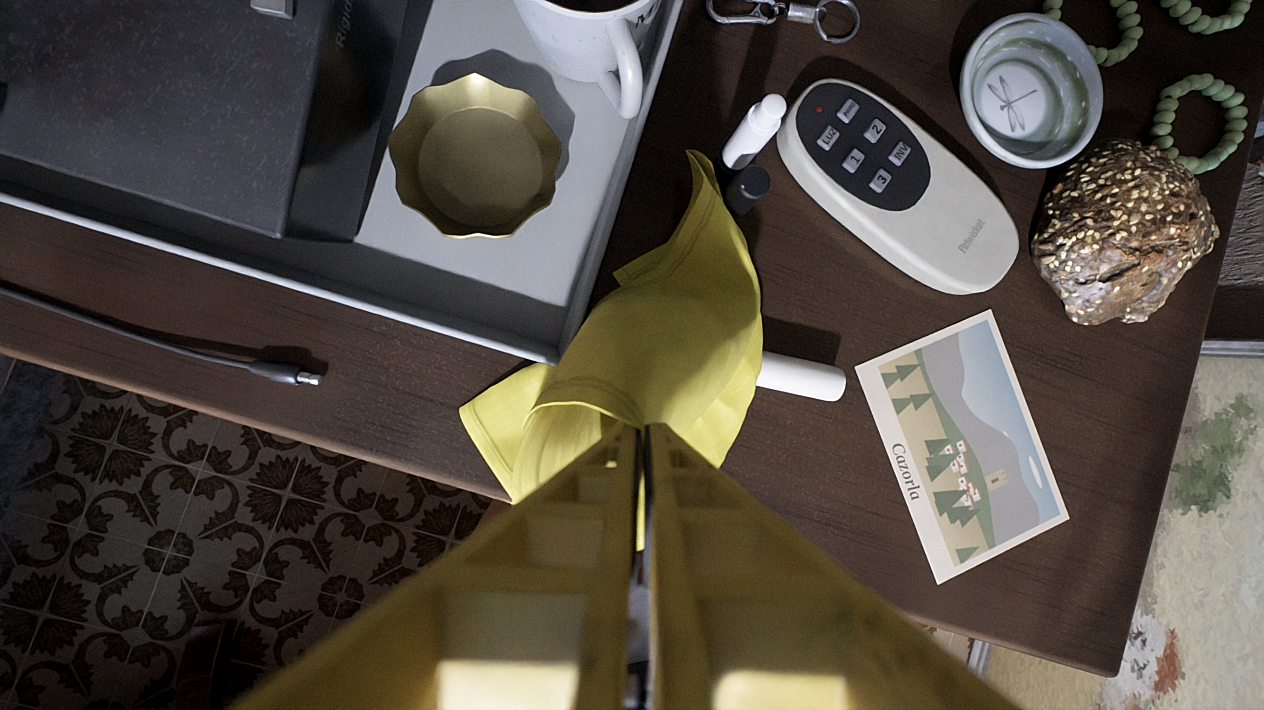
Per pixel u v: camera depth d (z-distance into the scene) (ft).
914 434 0.939
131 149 0.578
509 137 0.807
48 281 0.769
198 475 3.502
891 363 0.937
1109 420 0.995
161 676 3.437
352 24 0.614
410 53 0.804
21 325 0.763
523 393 0.834
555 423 0.581
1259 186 3.719
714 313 0.661
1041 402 0.977
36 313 0.766
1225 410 3.239
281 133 0.584
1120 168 0.896
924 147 0.889
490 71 0.819
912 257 0.884
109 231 0.679
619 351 0.429
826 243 0.931
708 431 0.831
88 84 0.563
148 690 3.425
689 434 0.845
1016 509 0.961
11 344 0.760
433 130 0.787
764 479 0.902
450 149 0.797
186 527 3.483
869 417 0.931
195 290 0.794
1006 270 0.905
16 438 3.281
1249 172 3.810
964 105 0.897
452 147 0.798
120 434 3.449
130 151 0.578
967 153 0.973
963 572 0.946
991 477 0.956
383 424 0.824
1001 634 0.952
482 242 0.809
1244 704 2.773
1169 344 1.017
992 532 0.953
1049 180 0.994
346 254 0.783
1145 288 0.912
